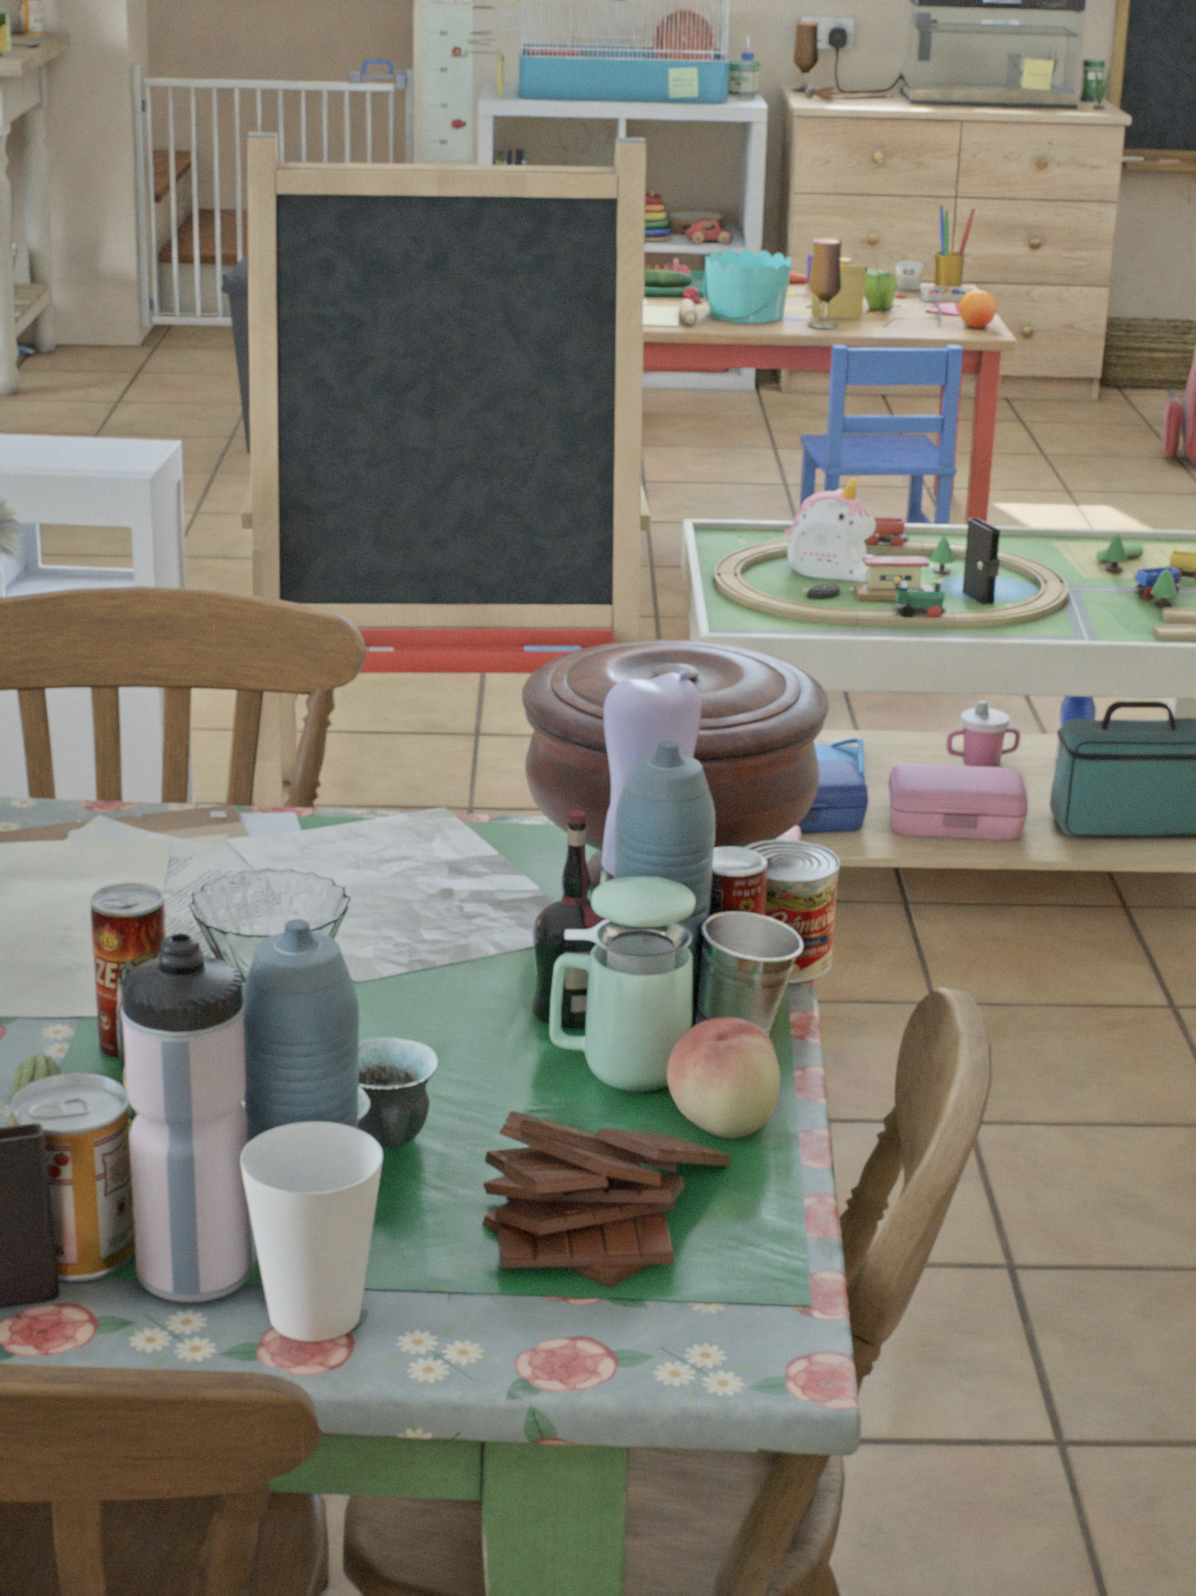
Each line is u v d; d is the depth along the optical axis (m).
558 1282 1.631
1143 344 7.238
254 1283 1.620
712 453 6.499
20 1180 1.559
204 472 6.219
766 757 2.064
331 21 8.313
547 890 2.183
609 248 3.794
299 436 3.813
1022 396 7.139
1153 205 7.365
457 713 4.732
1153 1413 2.790
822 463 5.359
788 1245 1.678
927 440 5.556
